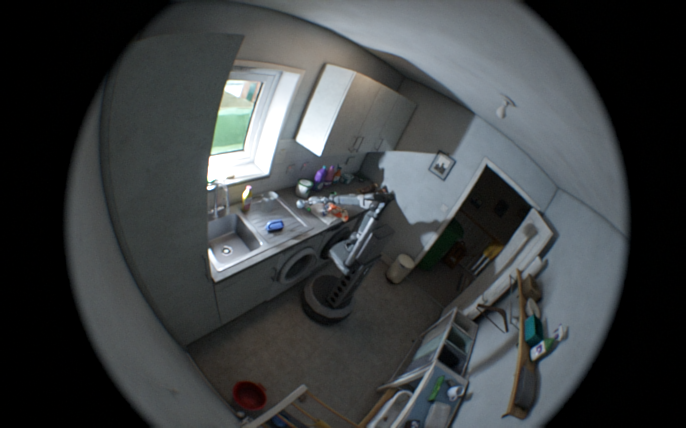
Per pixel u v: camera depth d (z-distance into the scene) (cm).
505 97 74.8
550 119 50.5
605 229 46.8
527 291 109.1
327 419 128.9
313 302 207.0
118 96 19.0
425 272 350.4
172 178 58.3
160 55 23.5
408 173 273.1
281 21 82.7
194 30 47.0
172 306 89.1
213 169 151.5
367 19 68.4
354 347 205.4
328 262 283.4
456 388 96.4
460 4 23.2
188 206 72.2
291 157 190.9
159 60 24.7
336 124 155.8
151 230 59.2
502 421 43.0
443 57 81.2
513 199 385.0
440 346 147.5
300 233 172.0
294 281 232.7
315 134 163.3
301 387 54.3
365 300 262.2
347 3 52.1
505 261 193.6
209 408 45.0
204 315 123.0
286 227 171.9
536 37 14.0
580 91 14.7
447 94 194.9
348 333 217.2
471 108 184.7
